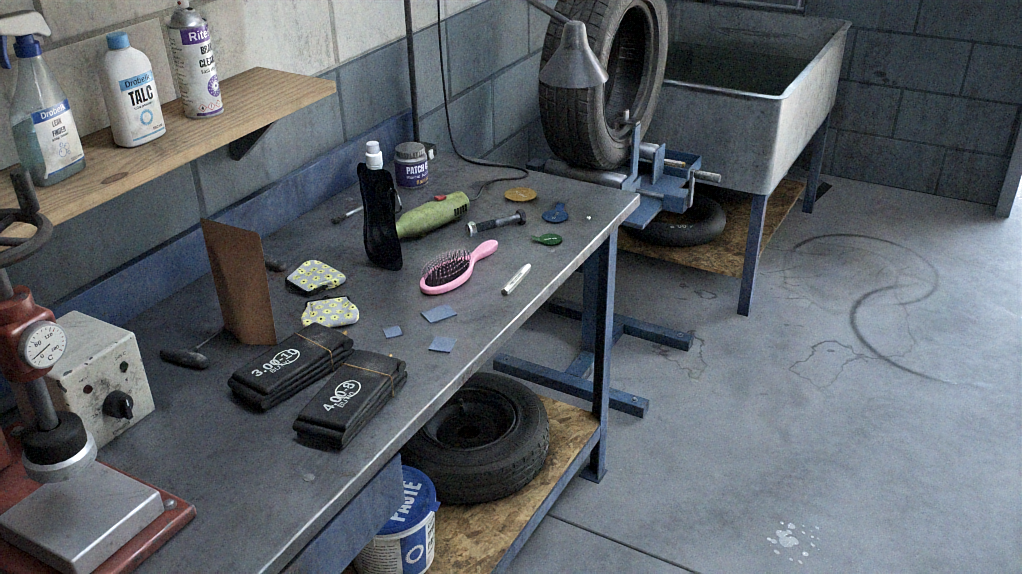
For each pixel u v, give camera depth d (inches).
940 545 90.41
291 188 77.79
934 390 111.39
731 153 115.33
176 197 68.19
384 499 57.70
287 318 65.94
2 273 39.61
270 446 54.13
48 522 45.93
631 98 107.68
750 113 111.66
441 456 84.03
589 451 93.49
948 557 89.10
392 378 57.75
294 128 77.75
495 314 65.99
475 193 83.26
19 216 40.61
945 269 135.97
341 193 83.67
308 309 65.69
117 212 63.85
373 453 53.48
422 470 83.65
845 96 157.02
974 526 92.48
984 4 140.32
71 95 58.46
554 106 91.13
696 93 113.91
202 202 70.70
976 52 143.90
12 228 48.58
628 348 119.85
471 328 64.49
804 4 153.40
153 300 67.43
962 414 107.46
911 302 128.37
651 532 92.42
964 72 146.15
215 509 49.80
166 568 46.32
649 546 90.85
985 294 129.88
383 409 56.93
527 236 76.07
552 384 112.24
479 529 82.55
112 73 55.18
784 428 105.78
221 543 47.70
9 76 54.54
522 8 107.19
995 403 109.10
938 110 150.69
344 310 65.72
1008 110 145.53
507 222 76.91
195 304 67.74
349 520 54.59
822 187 160.17
